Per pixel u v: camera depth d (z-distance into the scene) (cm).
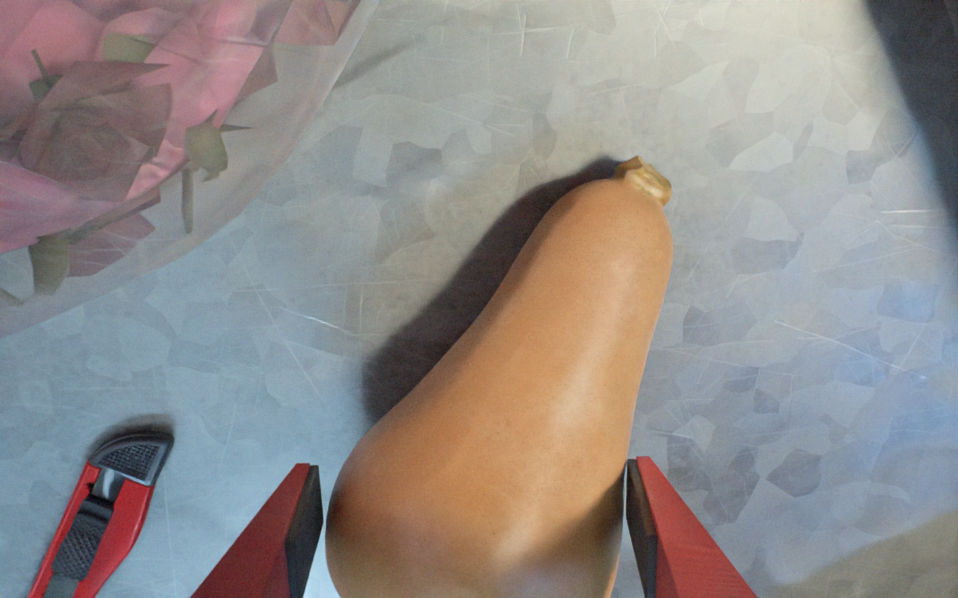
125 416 26.3
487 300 25.8
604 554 22.3
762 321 26.5
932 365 27.3
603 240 22.2
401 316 25.8
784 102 24.4
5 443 26.4
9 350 25.4
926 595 30.1
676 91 24.1
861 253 26.0
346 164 24.3
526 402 21.8
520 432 21.6
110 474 26.3
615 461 22.5
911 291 26.4
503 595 21.0
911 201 25.5
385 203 24.7
